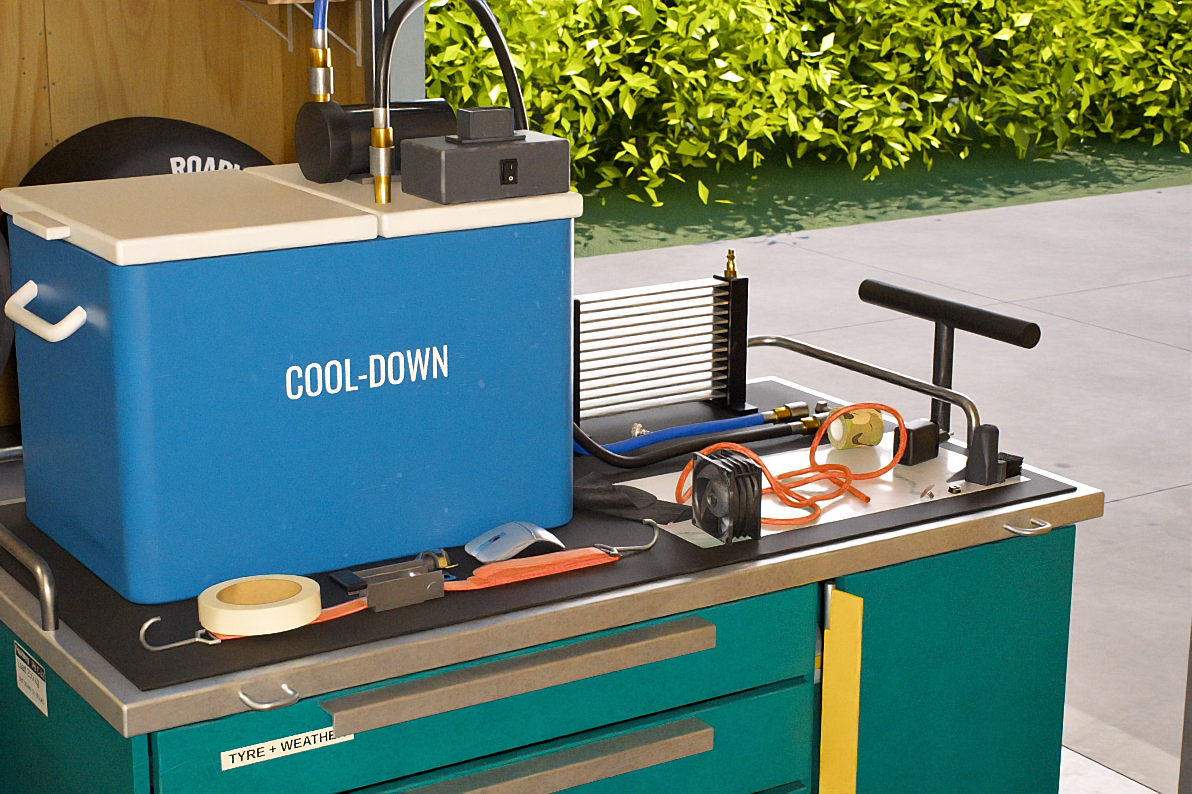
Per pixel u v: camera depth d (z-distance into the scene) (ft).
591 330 8.603
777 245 29.031
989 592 7.917
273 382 6.821
